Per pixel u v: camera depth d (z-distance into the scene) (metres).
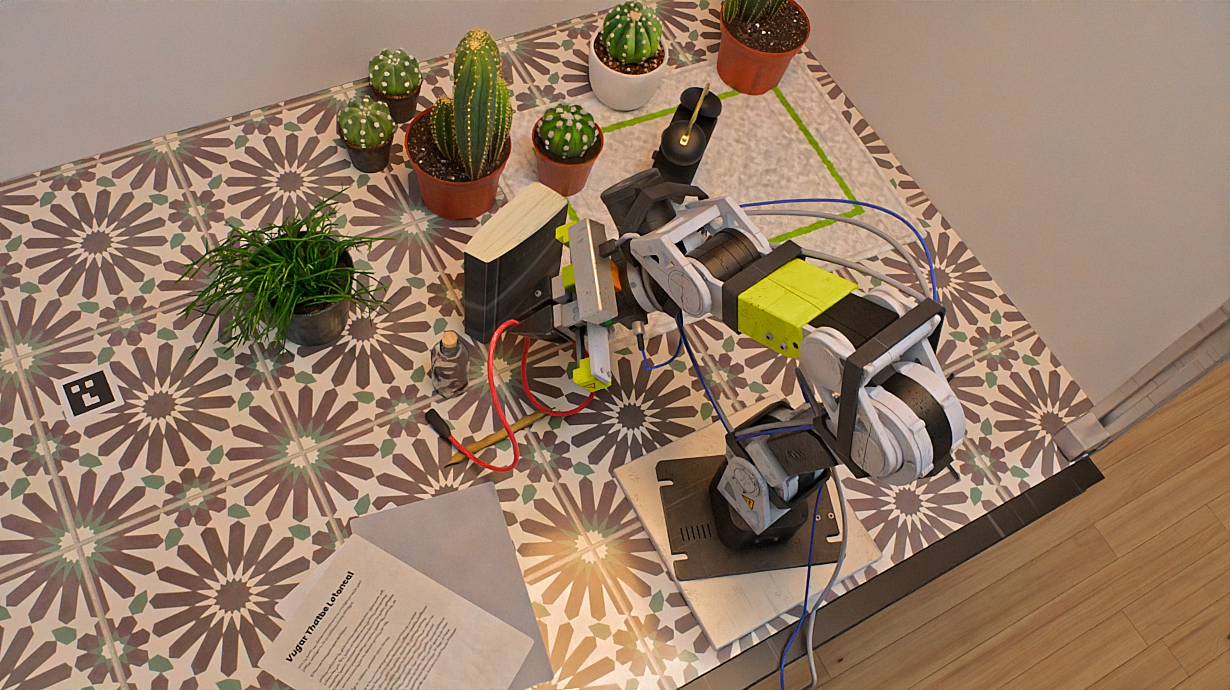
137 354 1.050
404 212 1.183
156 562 0.951
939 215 1.297
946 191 1.273
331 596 0.957
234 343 0.981
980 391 1.175
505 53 1.328
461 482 1.032
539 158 1.172
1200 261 0.991
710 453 1.075
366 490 1.014
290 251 1.010
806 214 0.868
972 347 1.203
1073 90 1.047
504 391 1.089
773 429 0.911
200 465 1.002
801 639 1.005
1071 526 2.104
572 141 1.134
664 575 1.014
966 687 1.906
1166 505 2.160
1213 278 0.986
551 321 0.934
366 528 0.994
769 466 0.878
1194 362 0.993
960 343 1.204
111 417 1.013
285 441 1.027
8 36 0.988
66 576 0.934
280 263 0.971
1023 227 1.180
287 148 1.204
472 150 1.040
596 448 1.071
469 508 1.019
